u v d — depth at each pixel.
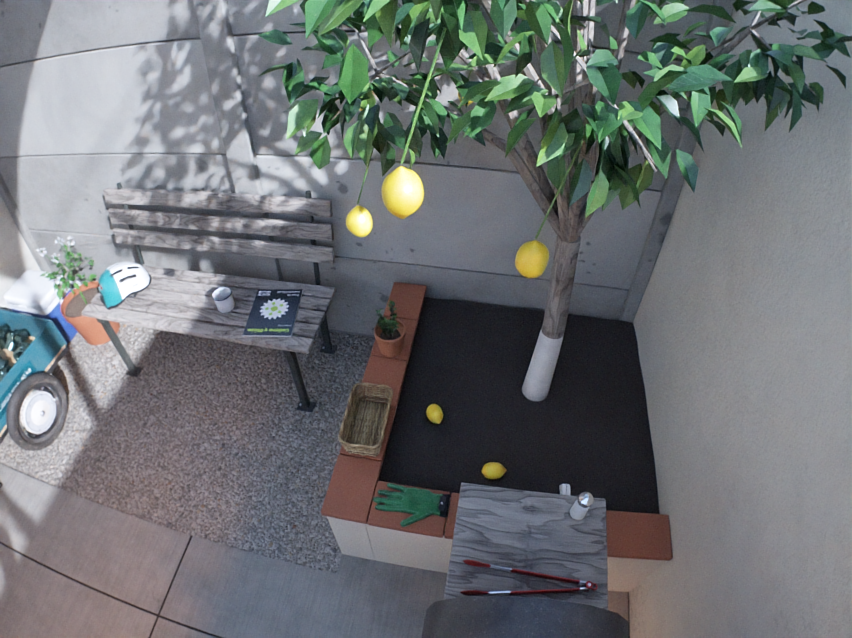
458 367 1.989
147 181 2.130
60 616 1.468
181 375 2.383
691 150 1.576
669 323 1.703
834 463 0.716
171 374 2.383
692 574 1.175
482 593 0.898
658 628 1.290
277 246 2.112
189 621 1.527
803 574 0.723
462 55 1.140
